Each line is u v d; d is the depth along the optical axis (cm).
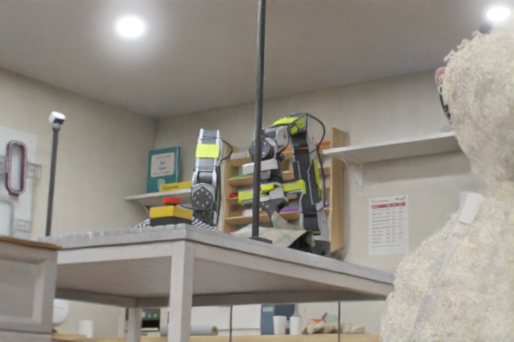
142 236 215.3
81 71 497.1
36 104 510.0
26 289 209.2
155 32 440.1
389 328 49.5
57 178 515.8
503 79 48.1
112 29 437.9
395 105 487.3
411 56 461.9
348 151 469.7
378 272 276.0
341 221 489.7
